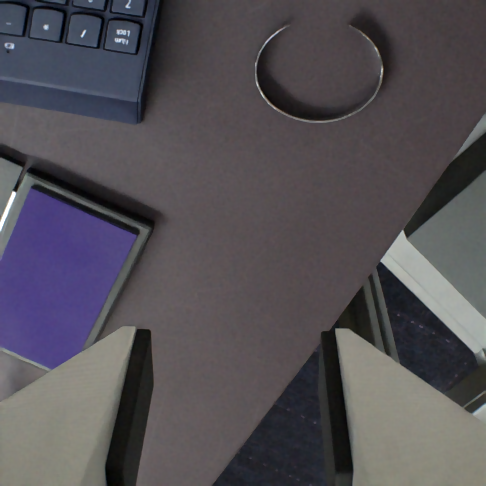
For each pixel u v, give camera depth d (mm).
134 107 437
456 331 1378
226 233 485
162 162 469
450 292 1338
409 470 89
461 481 87
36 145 466
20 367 522
